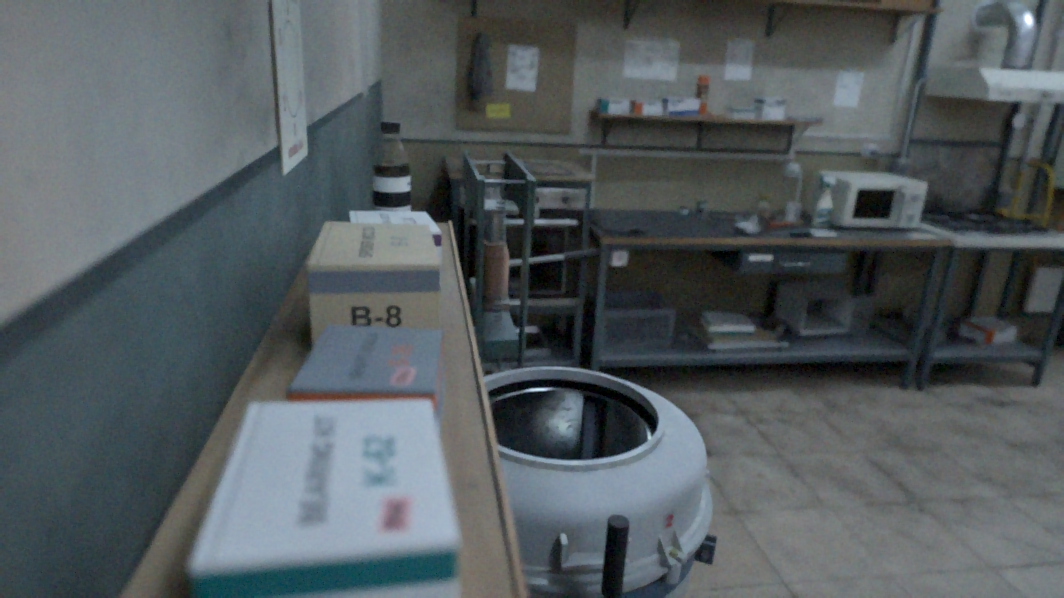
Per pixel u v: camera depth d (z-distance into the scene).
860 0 3.646
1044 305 4.499
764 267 3.552
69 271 0.359
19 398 0.313
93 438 0.384
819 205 3.775
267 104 0.835
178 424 0.520
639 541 1.028
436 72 3.626
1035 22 3.670
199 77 0.575
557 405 1.463
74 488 0.362
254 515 0.348
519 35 3.615
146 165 0.461
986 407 3.792
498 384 1.324
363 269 0.700
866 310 4.044
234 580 0.319
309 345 0.777
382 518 0.349
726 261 3.671
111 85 0.409
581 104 3.792
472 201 1.582
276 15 0.865
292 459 0.398
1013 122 4.130
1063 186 4.240
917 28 3.942
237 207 0.694
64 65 0.355
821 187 3.751
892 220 3.775
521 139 3.804
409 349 0.608
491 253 1.716
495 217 1.709
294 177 1.016
